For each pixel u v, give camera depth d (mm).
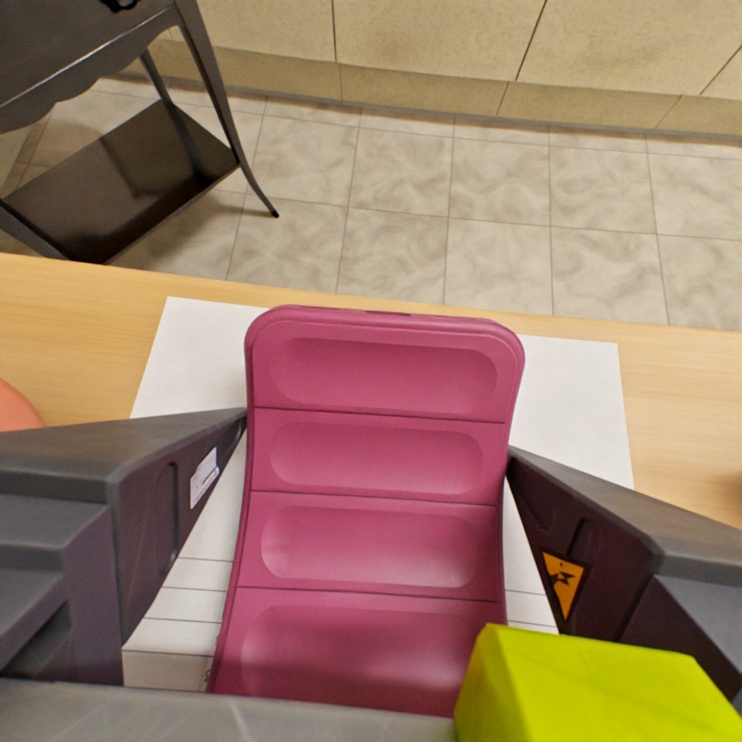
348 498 100
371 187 1088
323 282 988
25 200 810
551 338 133
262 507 99
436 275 1008
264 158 1103
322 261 1008
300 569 97
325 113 1163
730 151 1170
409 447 100
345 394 96
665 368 131
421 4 882
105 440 64
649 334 135
